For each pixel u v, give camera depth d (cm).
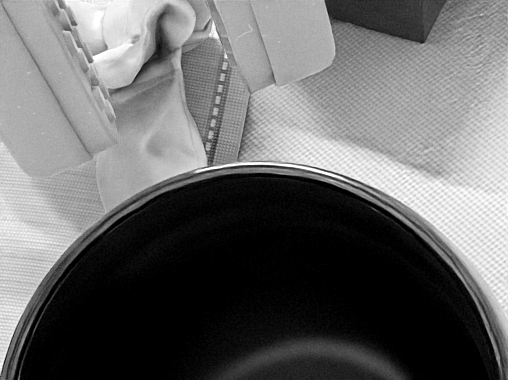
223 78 27.8
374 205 16.4
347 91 27.5
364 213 17.8
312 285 23.1
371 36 28.1
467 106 26.7
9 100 10.6
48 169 11.5
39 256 26.4
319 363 23.8
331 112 27.3
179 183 17.0
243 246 21.3
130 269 18.8
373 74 27.6
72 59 10.7
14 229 26.9
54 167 11.5
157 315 22.2
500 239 25.1
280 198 18.4
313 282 23.0
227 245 21.0
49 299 16.6
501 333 15.2
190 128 25.1
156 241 18.8
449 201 25.7
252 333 23.8
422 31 26.8
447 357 22.1
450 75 27.2
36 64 10.5
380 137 26.7
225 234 19.7
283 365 23.9
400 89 27.2
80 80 10.8
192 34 26.7
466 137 26.4
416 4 25.8
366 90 27.4
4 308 26.0
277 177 16.9
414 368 23.1
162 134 25.0
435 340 22.2
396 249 18.3
